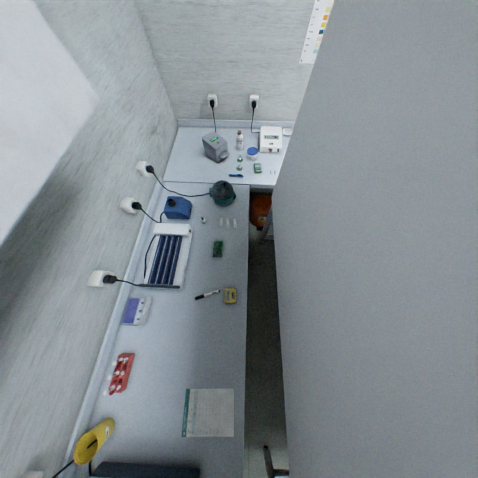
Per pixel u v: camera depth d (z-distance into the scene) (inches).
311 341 17.03
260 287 66.02
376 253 9.22
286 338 25.79
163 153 45.10
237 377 26.64
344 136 12.45
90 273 24.60
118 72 28.29
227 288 32.43
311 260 17.58
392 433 7.98
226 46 36.64
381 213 8.97
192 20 33.40
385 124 8.88
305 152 20.14
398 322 7.84
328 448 13.39
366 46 10.44
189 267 34.20
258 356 56.50
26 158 8.64
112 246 28.59
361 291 10.27
